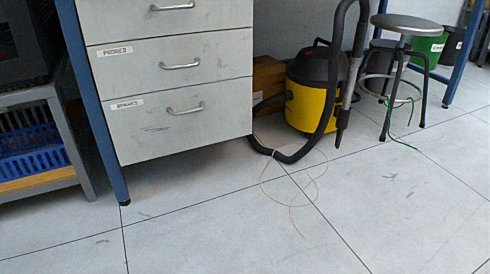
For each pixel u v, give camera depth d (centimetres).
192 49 76.3
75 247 79.3
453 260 77.4
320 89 111.5
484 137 132.7
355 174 109.5
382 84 166.7
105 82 70.5
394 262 77.8
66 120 78.2
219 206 94.9
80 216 89.2
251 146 123.7
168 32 71.4
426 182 105.8
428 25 112.2
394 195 100.1
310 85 111.1
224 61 82.1
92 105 73.1
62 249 78.3
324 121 99.4
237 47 81.7
